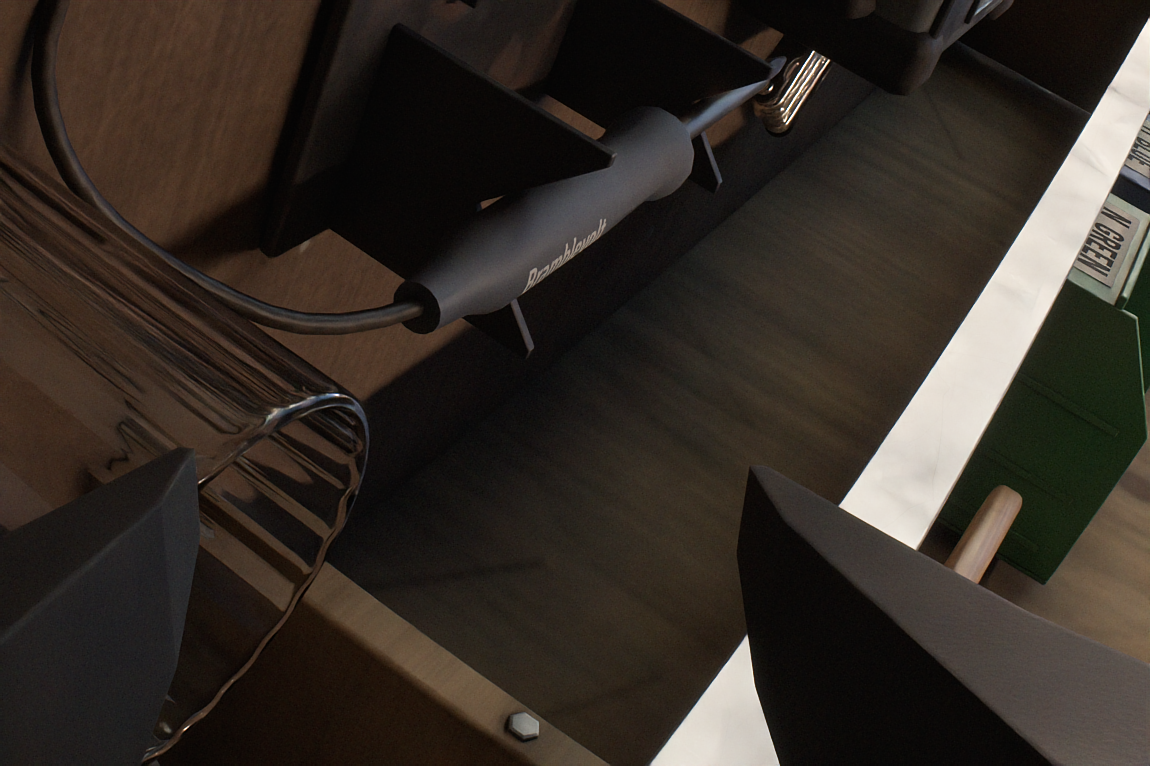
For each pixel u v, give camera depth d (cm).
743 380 73.4
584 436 66.1
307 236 38.7
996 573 65.4
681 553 61.1
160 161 32.6
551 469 63.5
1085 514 61.5
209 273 37.0
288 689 35.8
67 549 10.6
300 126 36.2
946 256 91.0
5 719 8.9
